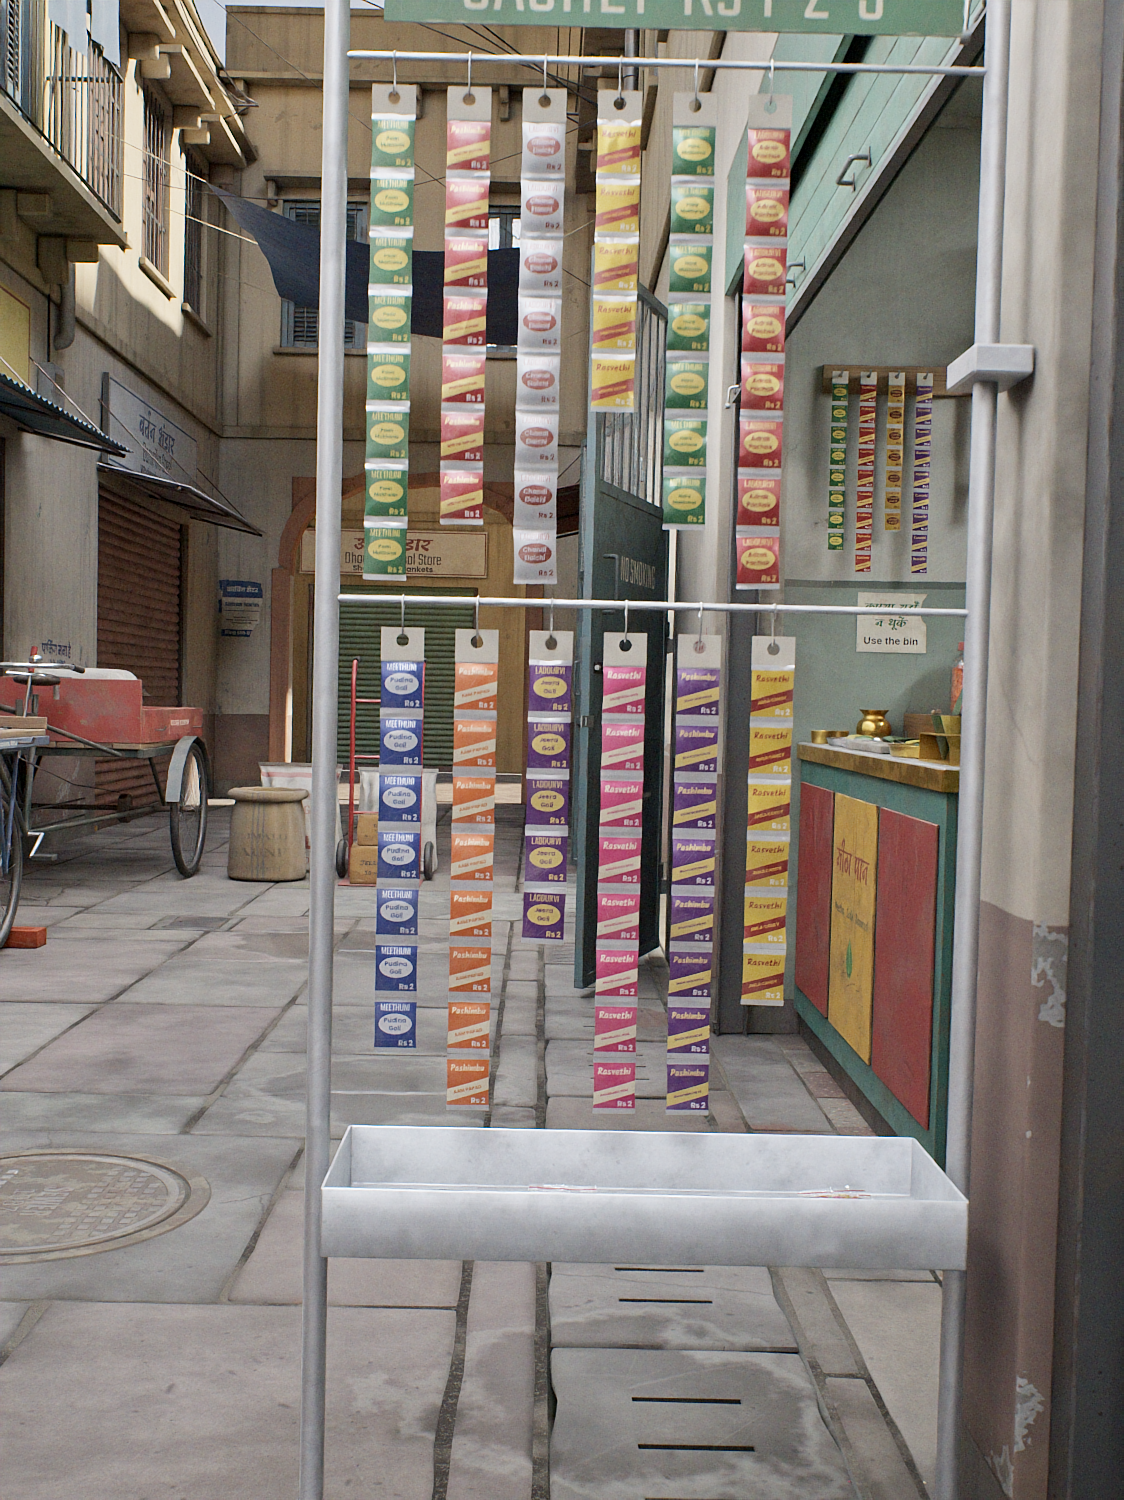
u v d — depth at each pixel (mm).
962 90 4263
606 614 4823
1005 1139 1560
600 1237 1491
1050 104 1494
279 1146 3174
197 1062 3870
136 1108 3439
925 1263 1493
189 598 12330
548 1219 1490
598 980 1589
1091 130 1459
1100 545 1425
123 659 10630
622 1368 2159
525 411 1564
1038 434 1507
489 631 1575
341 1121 3370
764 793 1582
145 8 9804
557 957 5564
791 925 4357
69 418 7325
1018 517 1566
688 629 5081
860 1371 2180
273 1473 1847
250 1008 4546
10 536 8174
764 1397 2081
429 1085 3699
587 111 10966
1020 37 1596
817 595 4319
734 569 4307
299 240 10371
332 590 1563
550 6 1548
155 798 11609
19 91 8406
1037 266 1524
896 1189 1709
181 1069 3795
